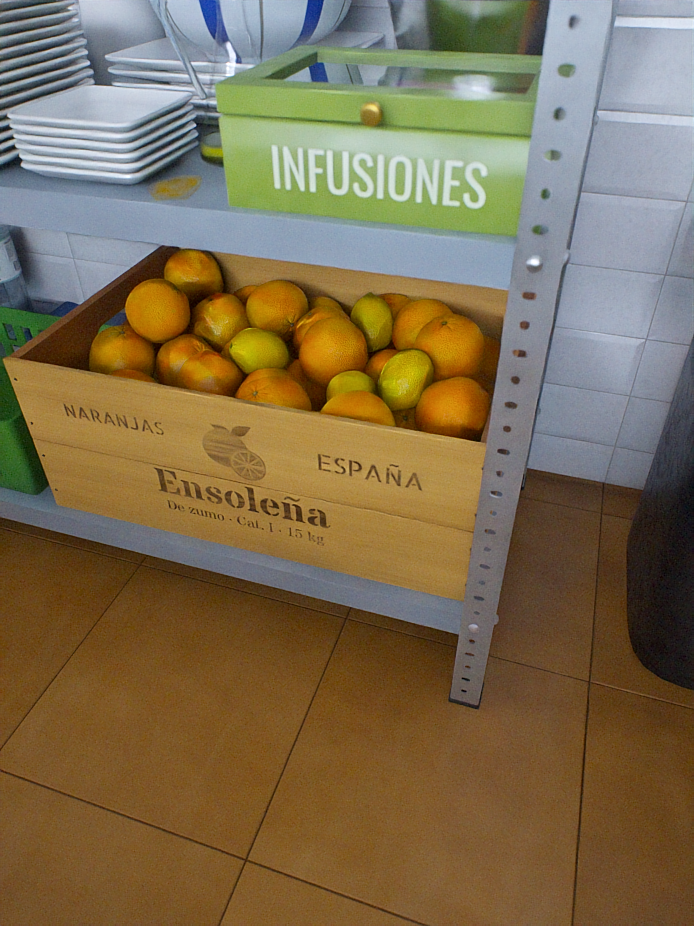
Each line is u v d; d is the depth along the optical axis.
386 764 0.822
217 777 0.811
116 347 0.871
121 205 0.597
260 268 1.047
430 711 0.875
